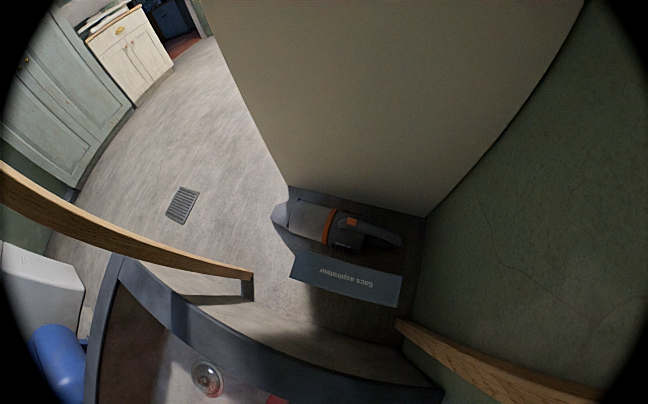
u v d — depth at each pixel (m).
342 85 0.274
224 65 1.261
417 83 0.231
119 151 0.951
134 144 0.949
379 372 0.250
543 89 0.147
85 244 0.627
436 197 0.468
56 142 0.553
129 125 1.095
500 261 0.203
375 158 0.411
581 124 0.094
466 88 0.207
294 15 0.186
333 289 0.301
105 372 0.187
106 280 0.277
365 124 0.334
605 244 0.063
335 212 0.526
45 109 0.402
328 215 0.510
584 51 0.070
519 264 0.165
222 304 0.364
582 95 0.088
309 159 0.492
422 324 0.380
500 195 0.237
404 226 0.592
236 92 1.020
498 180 0.249
